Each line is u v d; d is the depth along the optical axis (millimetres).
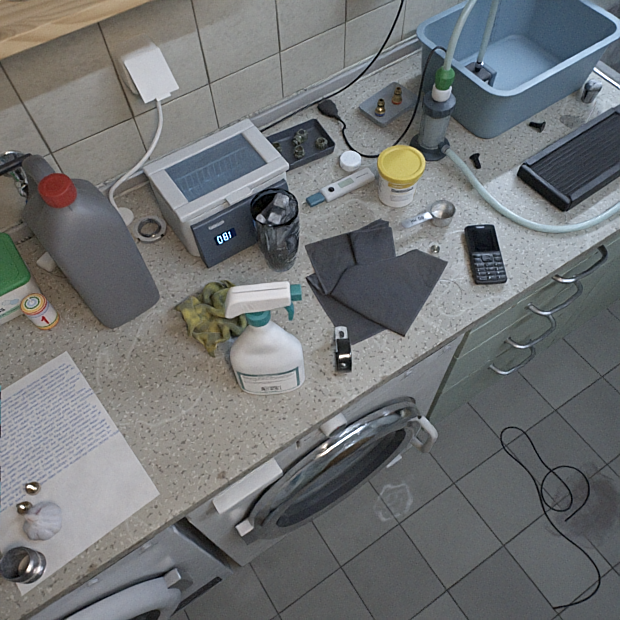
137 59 887
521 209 1067
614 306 1965
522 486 1681
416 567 1584
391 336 945
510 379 1845
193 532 1199
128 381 919
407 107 1184
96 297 868
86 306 991
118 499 829
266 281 1006
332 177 1121
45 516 781
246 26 1014
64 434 879
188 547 1088
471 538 1616
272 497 1082
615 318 1942
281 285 681
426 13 1244
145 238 1049
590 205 1066
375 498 1675
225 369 924
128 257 849
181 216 919
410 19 1230
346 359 867
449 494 1675
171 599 1128
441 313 964
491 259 995
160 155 1116
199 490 832
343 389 901
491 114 1089
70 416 893
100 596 1028
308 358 929
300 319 966
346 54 1199
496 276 979
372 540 1620
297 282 1003
